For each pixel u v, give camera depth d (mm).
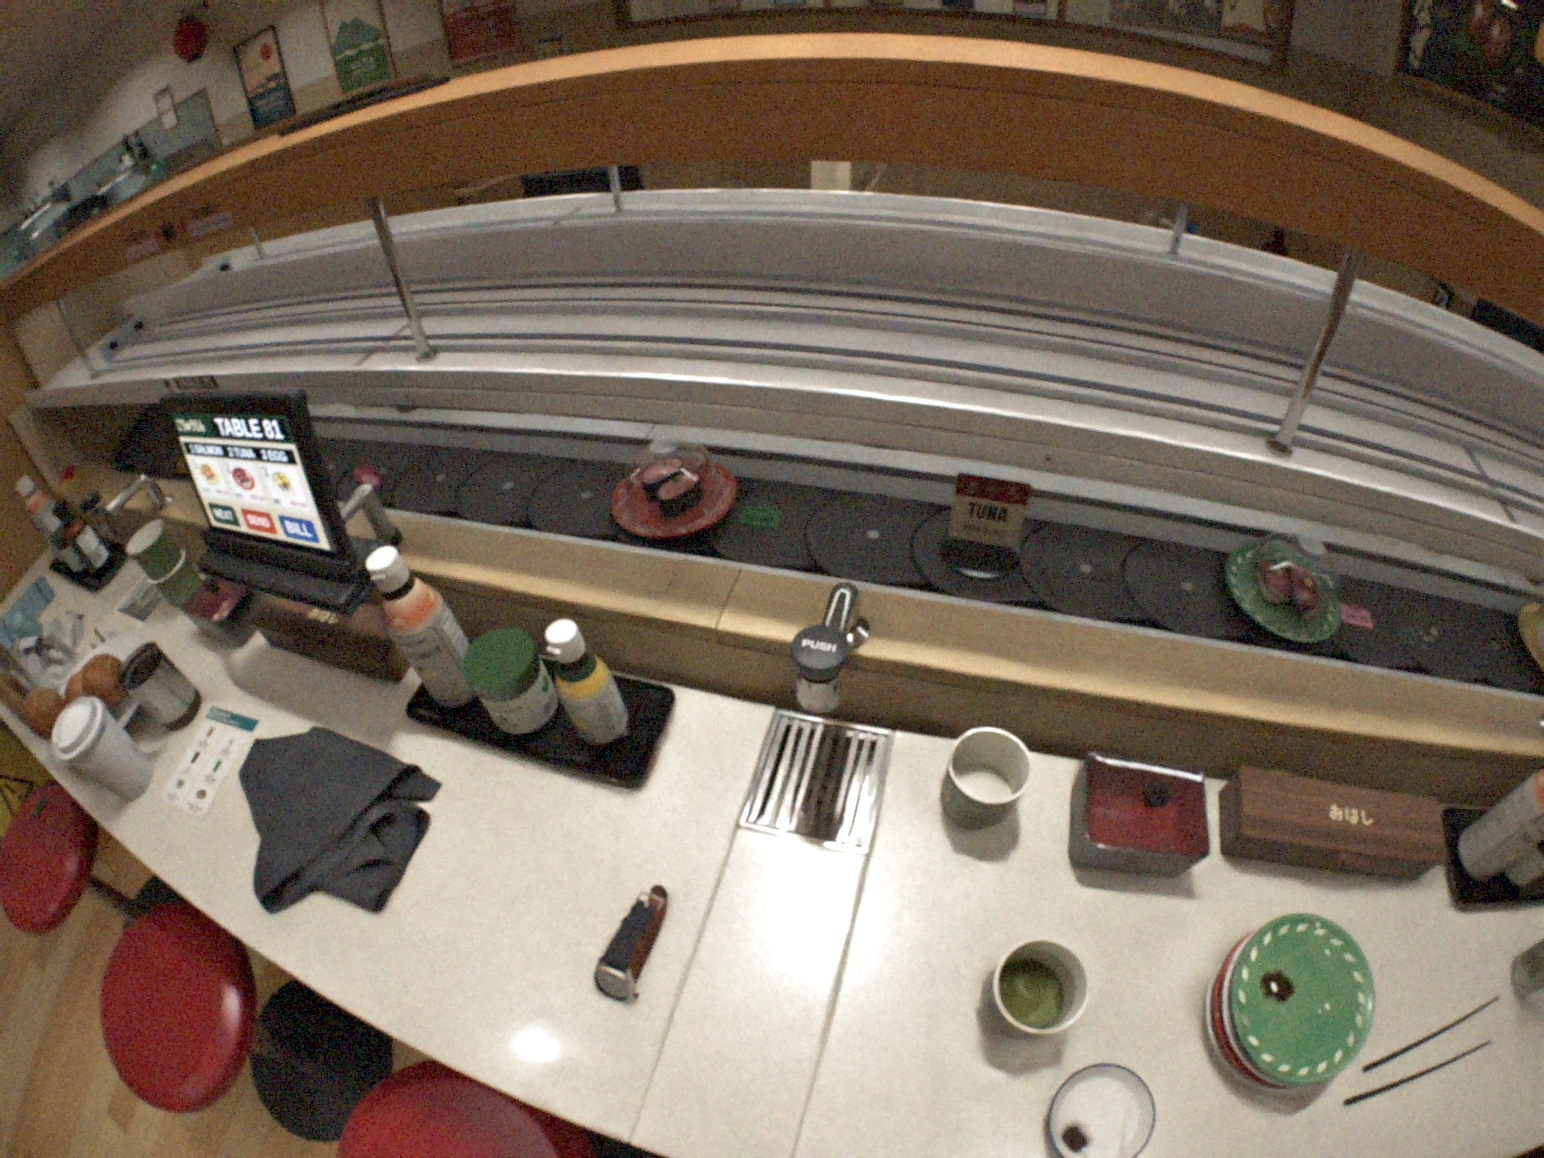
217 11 2394
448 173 484
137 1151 726
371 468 880
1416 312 725
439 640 632
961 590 694
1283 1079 351
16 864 757
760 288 702
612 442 876
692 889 572
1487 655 569
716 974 518
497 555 747
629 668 757
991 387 540
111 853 1247
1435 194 282
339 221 1700
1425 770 524
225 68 2717
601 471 869
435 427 942
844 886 568
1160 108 329
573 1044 476
